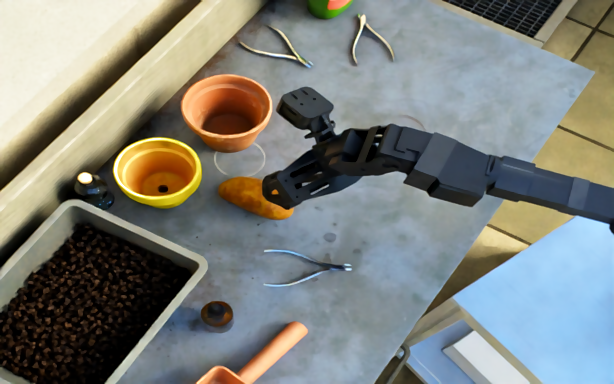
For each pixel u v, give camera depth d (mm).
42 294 974
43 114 1006
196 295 988
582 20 2244
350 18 1189
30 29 900
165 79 1050
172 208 1038
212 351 958
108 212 1030
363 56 1160
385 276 1012
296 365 956
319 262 1007
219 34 1111
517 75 1160
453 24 1195
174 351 955
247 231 1029
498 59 1171
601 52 2198
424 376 1638
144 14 965
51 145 928
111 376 859
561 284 1129
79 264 961
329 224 1040
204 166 1067
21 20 904
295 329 949
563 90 1153
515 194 779
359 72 1147
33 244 922
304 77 1139
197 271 916
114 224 942
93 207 945
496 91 1146
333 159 817
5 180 1034
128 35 1064
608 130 2087
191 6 1177
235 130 1086
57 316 940
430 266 1021
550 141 2062
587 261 1147
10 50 887
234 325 973
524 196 777
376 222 1044
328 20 1186
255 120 1067
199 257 924
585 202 782
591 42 2211
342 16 1190
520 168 786
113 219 939
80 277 956
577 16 2249
